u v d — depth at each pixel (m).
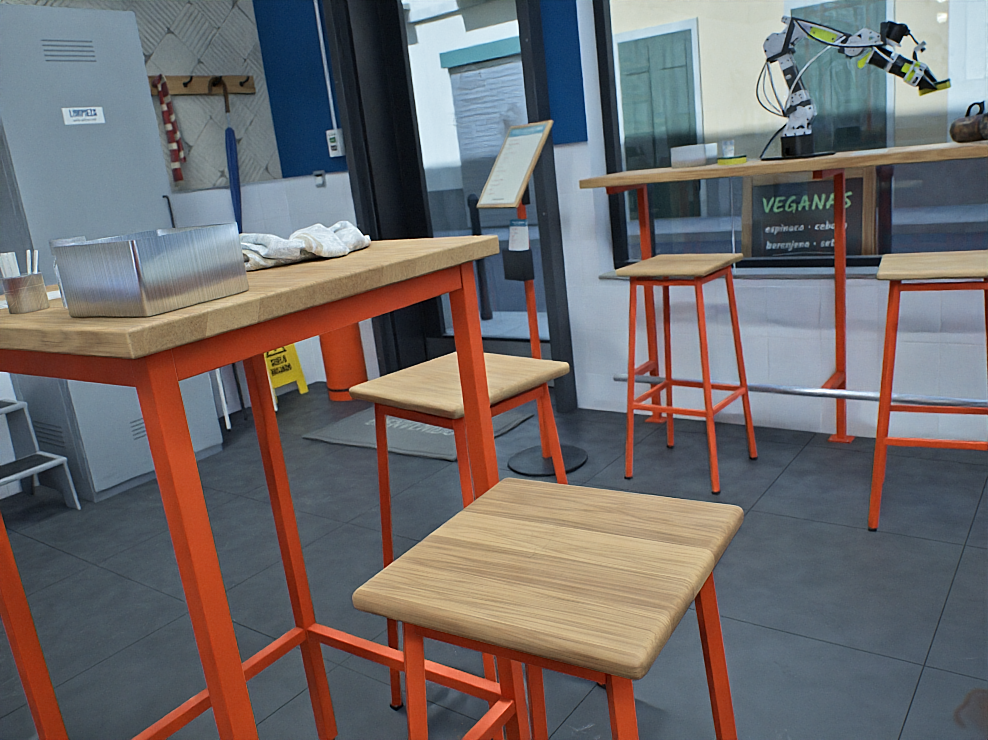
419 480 3.129
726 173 2.710
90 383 3.225
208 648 0.863
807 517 2.471
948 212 8.980
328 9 3.884
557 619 0.742
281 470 1.579
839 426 3.017
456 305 1.200
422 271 1.059
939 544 2.226
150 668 2.086
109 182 3.235
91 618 2.373
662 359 3.447
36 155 3.005
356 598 0.832
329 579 2.443
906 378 2.888
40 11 2.981
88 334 0.767
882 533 2.322
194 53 4.063
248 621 2.259
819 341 3.036
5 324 0.867
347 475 3.269
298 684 1.950
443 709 1.800
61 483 3.261
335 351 4.272
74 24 3.083
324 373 4.790
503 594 0.795
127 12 3.246
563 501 0.989
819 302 2.997
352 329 4.284
